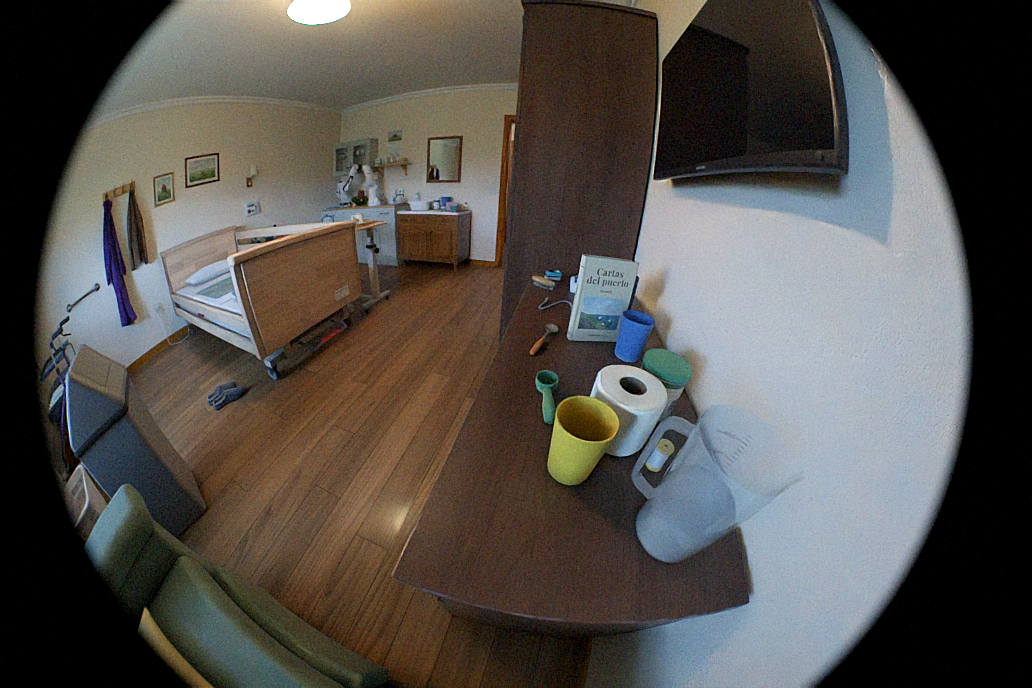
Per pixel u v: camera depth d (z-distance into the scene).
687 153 0.446
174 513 0.416
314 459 1.015
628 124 0.831
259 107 1.749
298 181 2.873
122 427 0.268
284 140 2.361
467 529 0.260
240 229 2.220
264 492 0.794
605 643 0.392
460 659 0.441
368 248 2.158
